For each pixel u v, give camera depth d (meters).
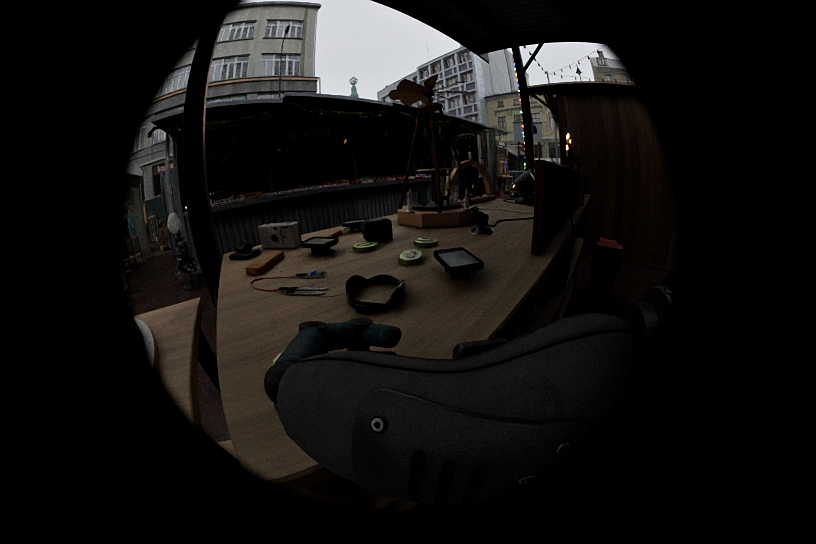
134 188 2.786
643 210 1.580
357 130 4.332
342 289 0.304
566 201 0.530
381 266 0.378
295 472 0.070
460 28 1.474
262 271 0.368
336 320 0.233
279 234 0.508
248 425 0.096
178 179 2.138
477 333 0.195
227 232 2.795
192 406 0.152
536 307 0.720
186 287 2.044
